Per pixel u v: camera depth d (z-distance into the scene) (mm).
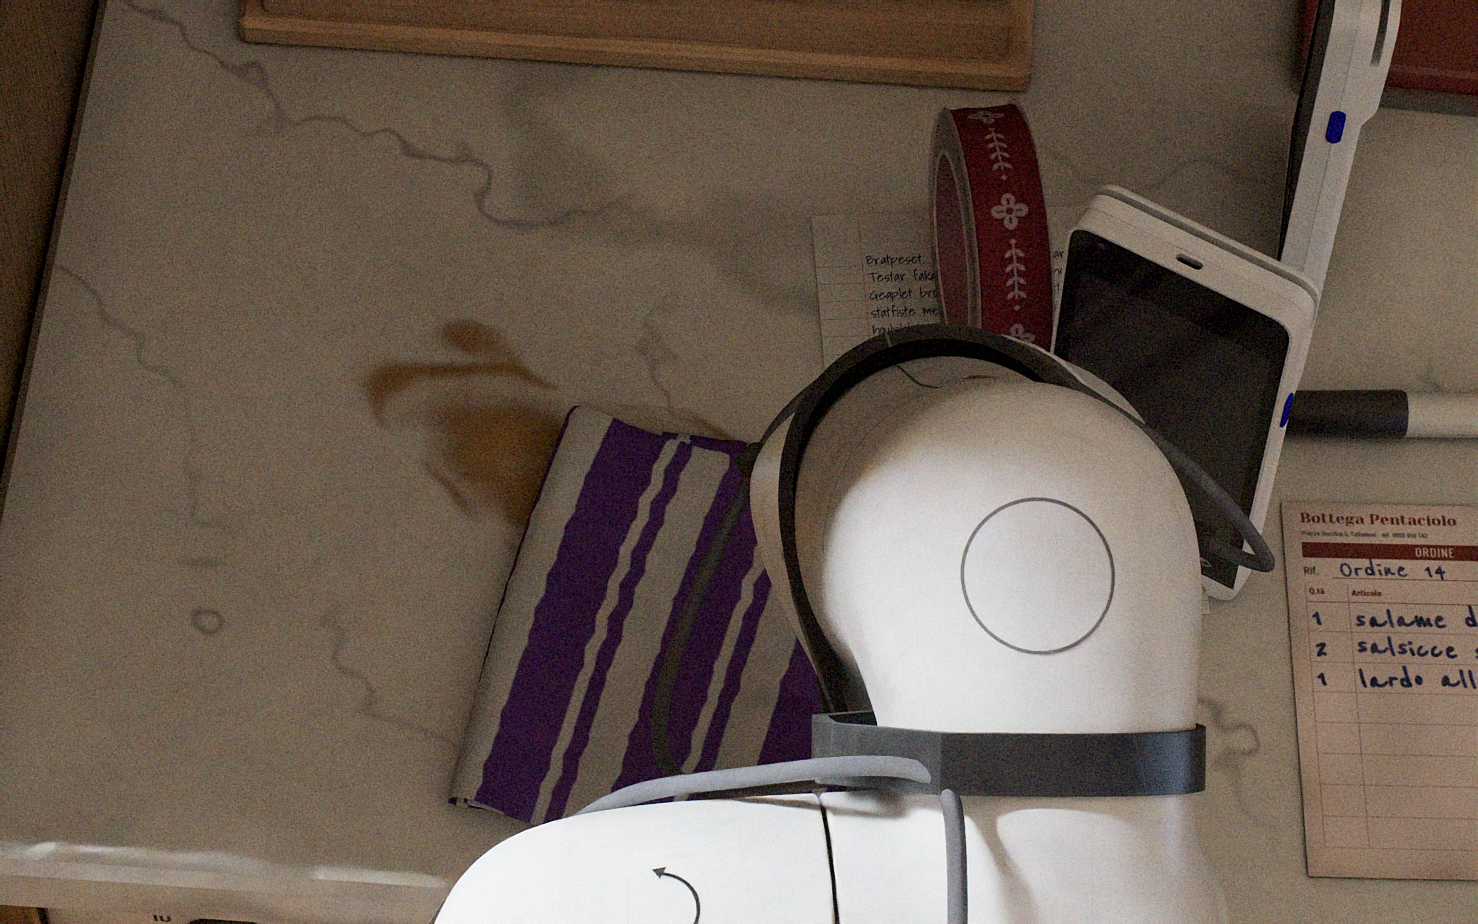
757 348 1442
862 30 1492
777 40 1500
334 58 1513
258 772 1340
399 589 1381
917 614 833
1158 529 838
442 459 1412
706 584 1081
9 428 1426
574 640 1365
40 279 1464
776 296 1455
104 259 1458
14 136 1402
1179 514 846
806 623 964
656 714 1054
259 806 1333
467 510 1400
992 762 822
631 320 1447
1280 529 1403
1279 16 1534
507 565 1388
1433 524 1404
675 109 1502
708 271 1460
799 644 1367
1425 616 1383
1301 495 1411
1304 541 1399
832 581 870
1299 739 1354
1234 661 1372
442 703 1356
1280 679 1369
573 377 1433
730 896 828
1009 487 831
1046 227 1353
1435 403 1414
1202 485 1105
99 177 1479
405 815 1332
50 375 1428
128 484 1403
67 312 1444
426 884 1318
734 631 1369
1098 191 1280
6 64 1381
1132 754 826
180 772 1339
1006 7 1490
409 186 1479
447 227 1469
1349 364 1443
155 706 1353
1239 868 1328
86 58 1524
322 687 1359
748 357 1439
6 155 1391
